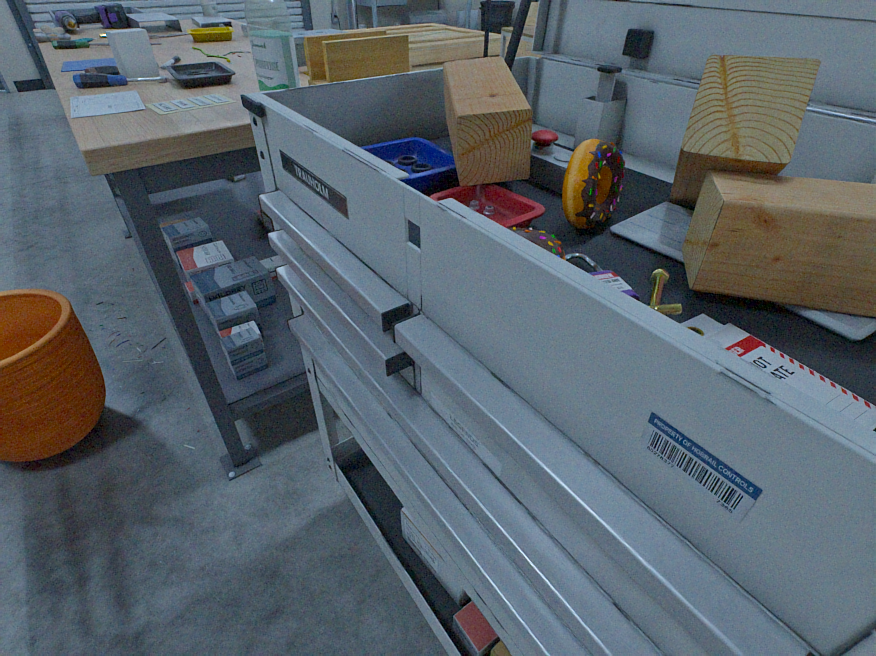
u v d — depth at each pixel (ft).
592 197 1.735
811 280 1.342
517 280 1.050
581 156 1.733
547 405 1.123
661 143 2.429
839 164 1.878
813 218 1.255
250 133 2.902
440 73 2.620
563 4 2.749
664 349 0.799
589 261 1.614
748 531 0.791
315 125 1.755
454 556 2.063
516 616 1.481
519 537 1.329
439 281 1.330
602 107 2.423
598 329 0.905
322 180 1.768
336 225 1.817
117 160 2.586
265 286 5.097
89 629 3.332
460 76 2.123
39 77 16.063
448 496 1.801
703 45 2.234
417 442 1.647
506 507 1.401
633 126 2.520
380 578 3.605
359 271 1.691
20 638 3.288
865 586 0.665
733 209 1.301
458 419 1.545
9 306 4.416
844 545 0.669
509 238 1.067
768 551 0.773
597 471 1.042
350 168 1.539
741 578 0.837
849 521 0.652
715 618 0.813
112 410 4.919
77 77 3.516
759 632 0.796
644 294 1.526
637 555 0.899
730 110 1.421
